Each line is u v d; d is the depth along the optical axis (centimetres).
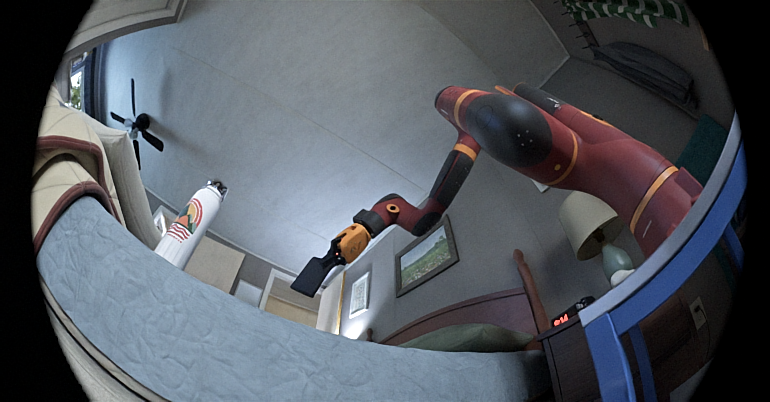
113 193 21.0
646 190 16.3
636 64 45.1
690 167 27.9
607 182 25.1
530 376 44.5
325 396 20.0
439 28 120.5
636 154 18.7
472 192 162.2
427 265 165.5
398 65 139.6
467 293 122.7
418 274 169.0
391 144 181.6
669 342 12.7
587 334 11.7
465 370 35.6
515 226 116.4
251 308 24.0
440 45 128.8
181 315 15.5
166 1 56.8
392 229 241.0
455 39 125.0
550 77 130.8
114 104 109.5
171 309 15.0
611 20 45.4
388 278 202.0
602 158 25.9
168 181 197.5
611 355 8.6
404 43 128.8
